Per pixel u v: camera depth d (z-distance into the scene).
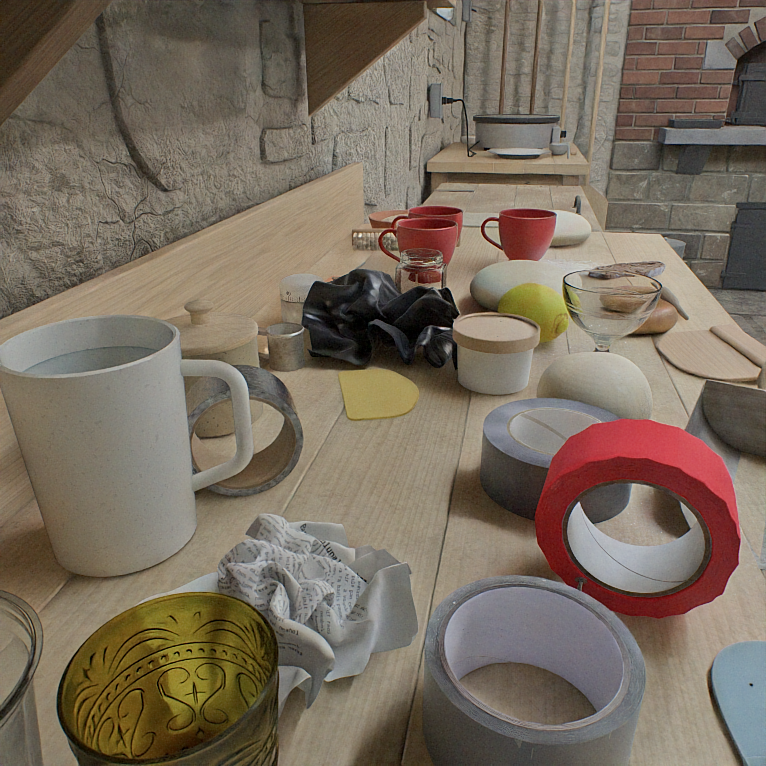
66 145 0.580
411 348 0.818
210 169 0.870
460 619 0.346
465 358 0.704
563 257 1.260
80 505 0.416
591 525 0.451
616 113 3.903
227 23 0.870
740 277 4.100
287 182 1.162
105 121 0.650
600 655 0.338
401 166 2.191
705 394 0.593
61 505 0.419
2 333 0.481
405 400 0.686
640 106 3.844
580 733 0.275
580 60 3.826
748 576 0.444
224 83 0.869
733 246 4.036
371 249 1.311
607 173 4.045
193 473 0.513
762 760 0.317
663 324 0.850
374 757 0.326
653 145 3.910
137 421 0.407
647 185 4.016
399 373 0.758
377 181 1.830
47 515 0.432
